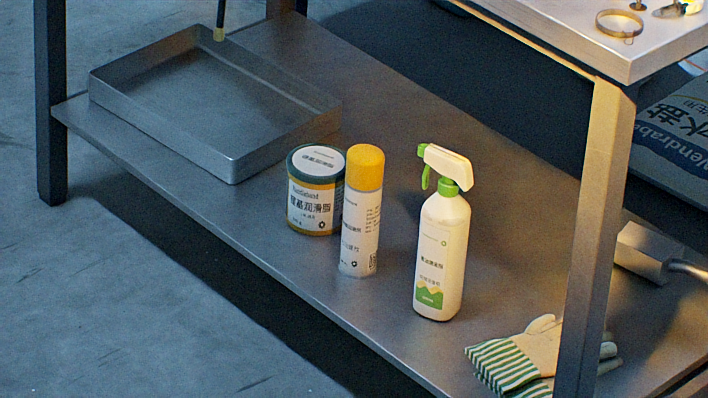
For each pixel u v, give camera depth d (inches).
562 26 98.22
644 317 124.20
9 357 129.09
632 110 99.77
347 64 148.81
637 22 98.93
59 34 138.11
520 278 126.75
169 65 146.18
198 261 140.00
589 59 97.51
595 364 107.47
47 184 143.39
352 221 123.30
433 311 121.69
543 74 156.86
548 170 138.21
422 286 121.35
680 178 140.46
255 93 143.70
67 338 131.29
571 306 105.49
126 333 132.27
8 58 162.31
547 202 134.68
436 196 119.12
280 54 149.29
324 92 140.85
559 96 154.06
